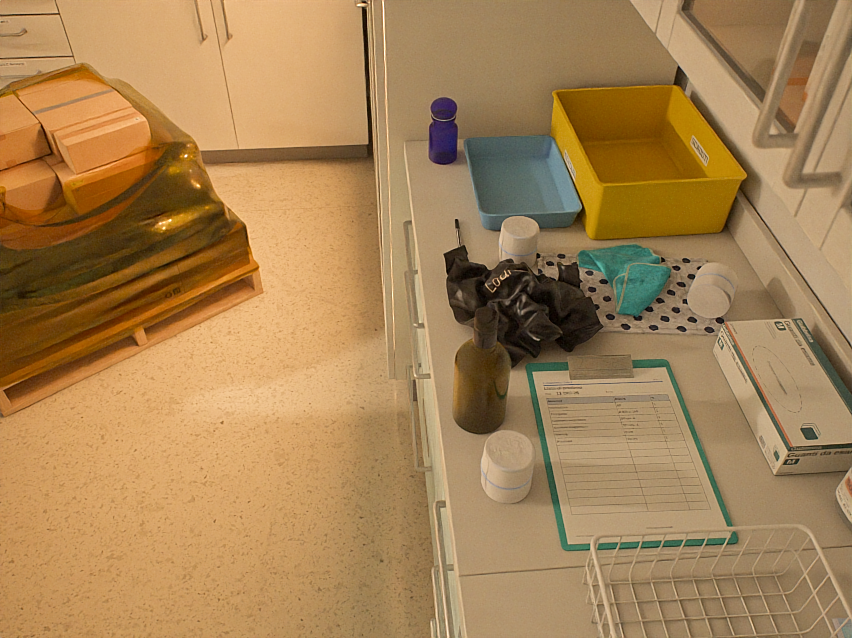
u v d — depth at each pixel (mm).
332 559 1913
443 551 1036
